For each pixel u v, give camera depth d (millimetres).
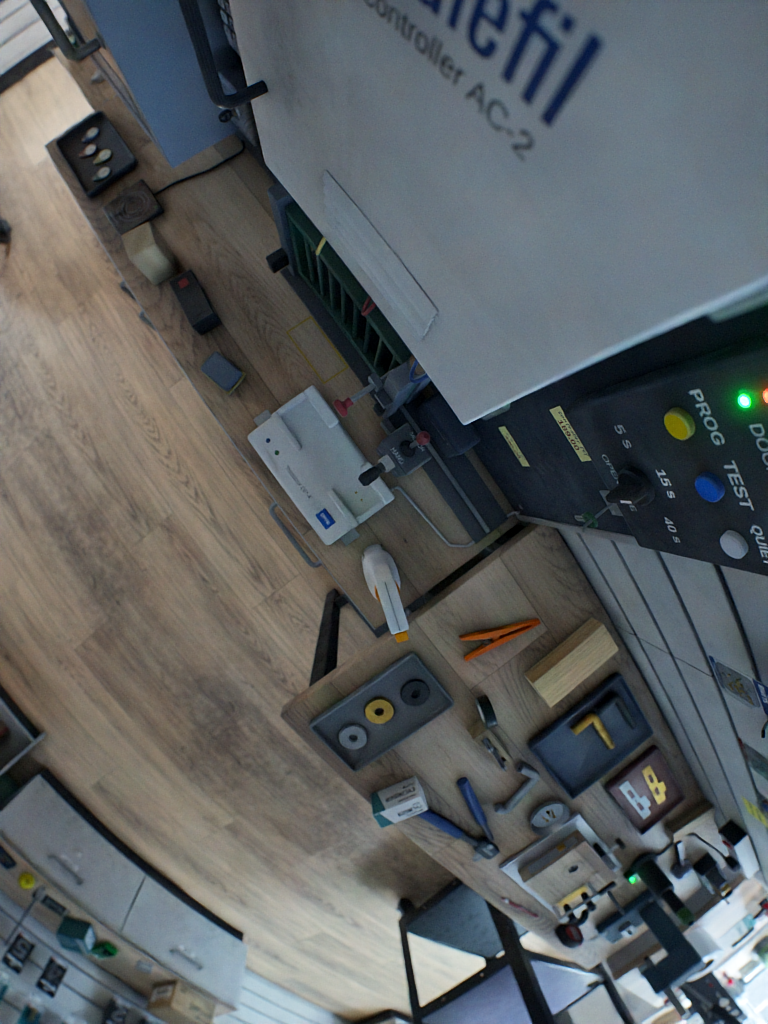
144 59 296
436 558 763
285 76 162
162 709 1497
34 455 1311
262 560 1507
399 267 232
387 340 503
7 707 1301
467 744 771
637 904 906
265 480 701
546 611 766
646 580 565
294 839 1647
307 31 121
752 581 352
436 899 1594
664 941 784
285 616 1541
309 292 671
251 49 161
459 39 83
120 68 288
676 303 100
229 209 632
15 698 1377
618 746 829
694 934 921
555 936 898
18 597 1349
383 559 645
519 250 141
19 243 1181
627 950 988
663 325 110
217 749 1549
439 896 1598
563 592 767
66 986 919
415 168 151
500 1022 1191
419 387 596
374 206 205
